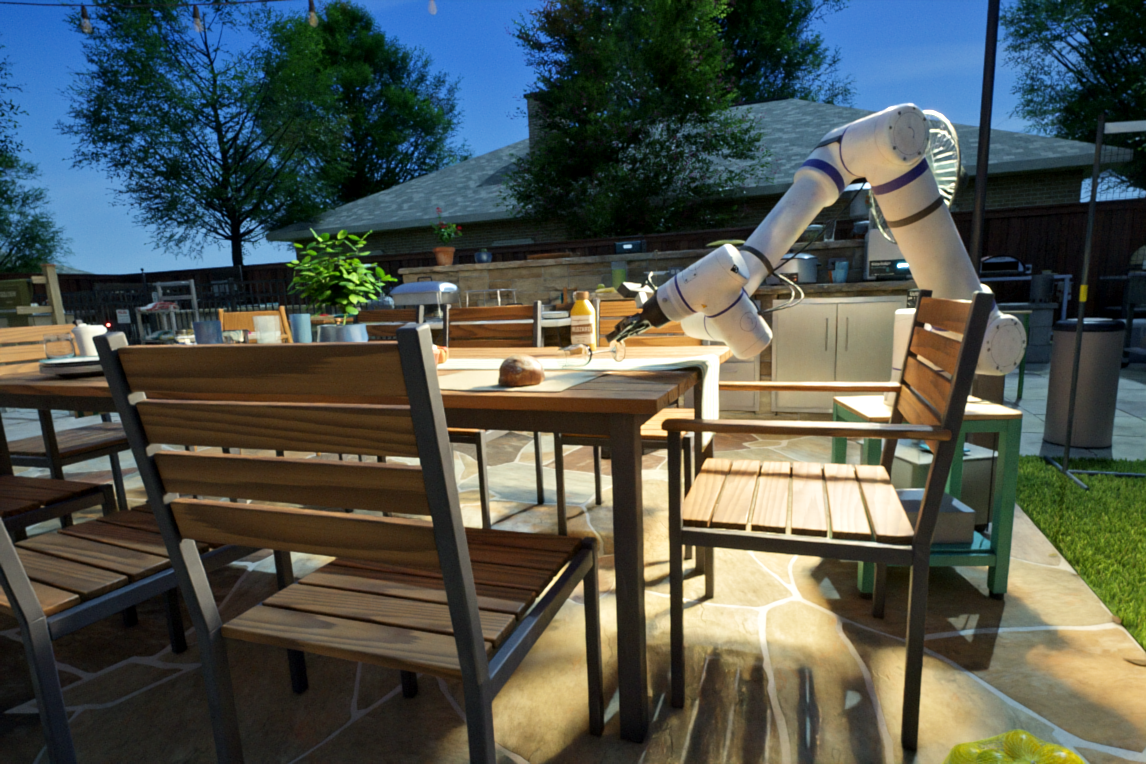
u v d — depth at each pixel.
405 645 0.894
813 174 1.568
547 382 1.327
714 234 9.997
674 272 4.868
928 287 1.602
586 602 1.268
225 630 0.967
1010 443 1.728
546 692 1.477
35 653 1.019
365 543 0.789
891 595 1.865
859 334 3.949
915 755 1.234
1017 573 1.970
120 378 0.823
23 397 1.871
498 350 2.196
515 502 2.846
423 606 1.006
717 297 1.375
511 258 11.368
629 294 1.464
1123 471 2.886
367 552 0.793
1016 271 7.905
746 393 4.271
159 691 1.545
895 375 1.870
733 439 3.853
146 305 7.999
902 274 3.942
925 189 1.479
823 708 1.382
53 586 1.152
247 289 13.809
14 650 1.762
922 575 1.177
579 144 11.402
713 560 1.870
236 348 0.746
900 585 1.924
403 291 5.343
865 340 3.943
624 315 2.630
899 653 1.574
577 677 1.530
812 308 4.020
